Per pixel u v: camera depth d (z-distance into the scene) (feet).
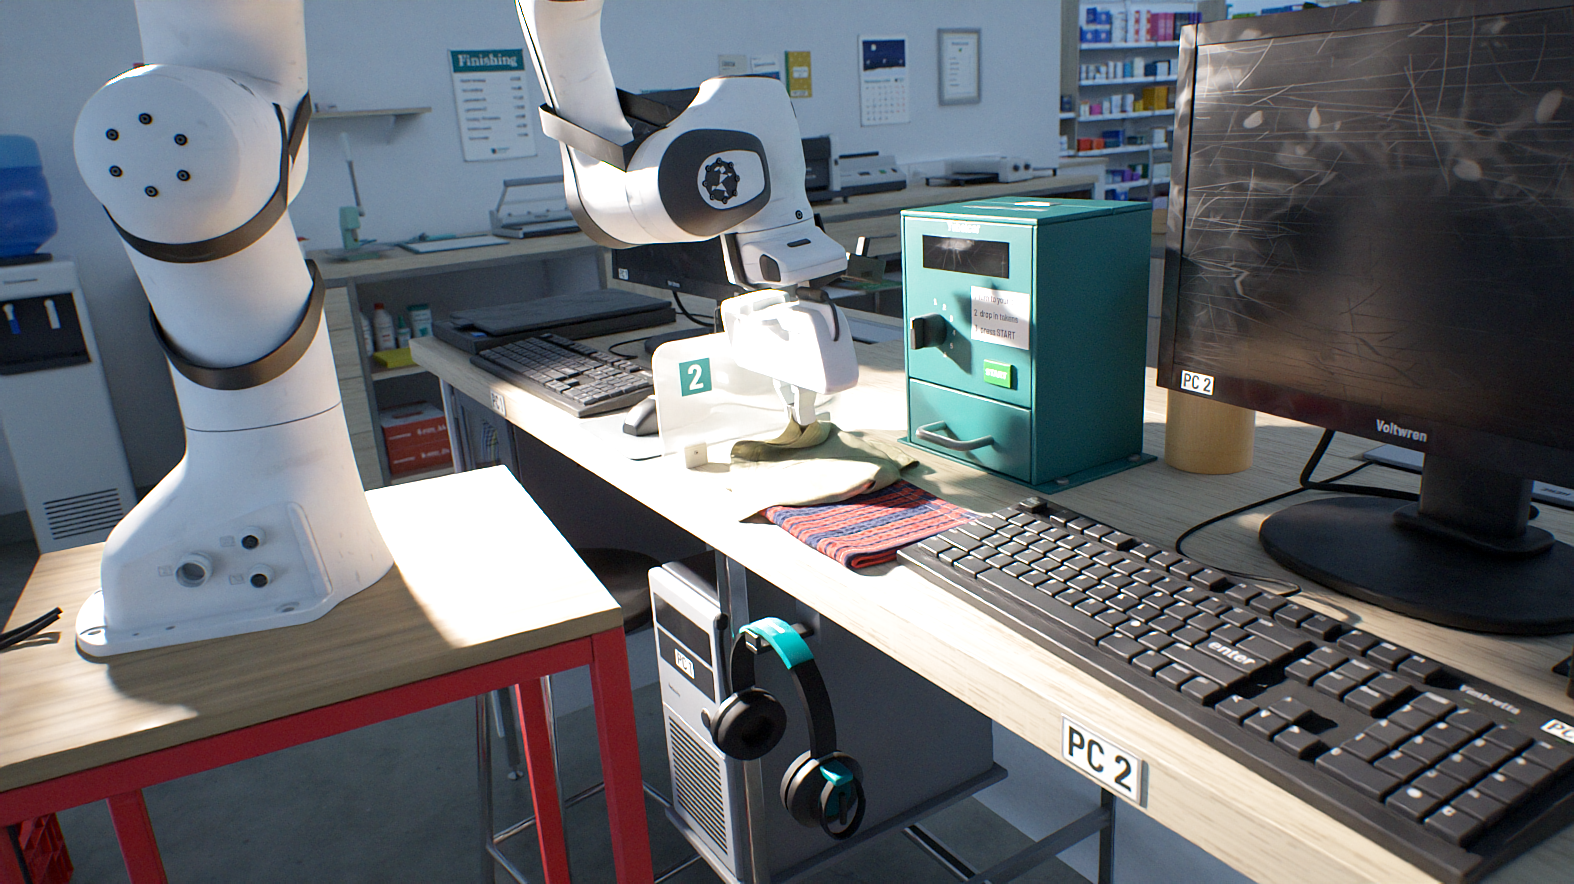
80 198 12.022
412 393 14.505
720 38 15.799
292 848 6.687
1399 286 2.357
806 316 3.031
